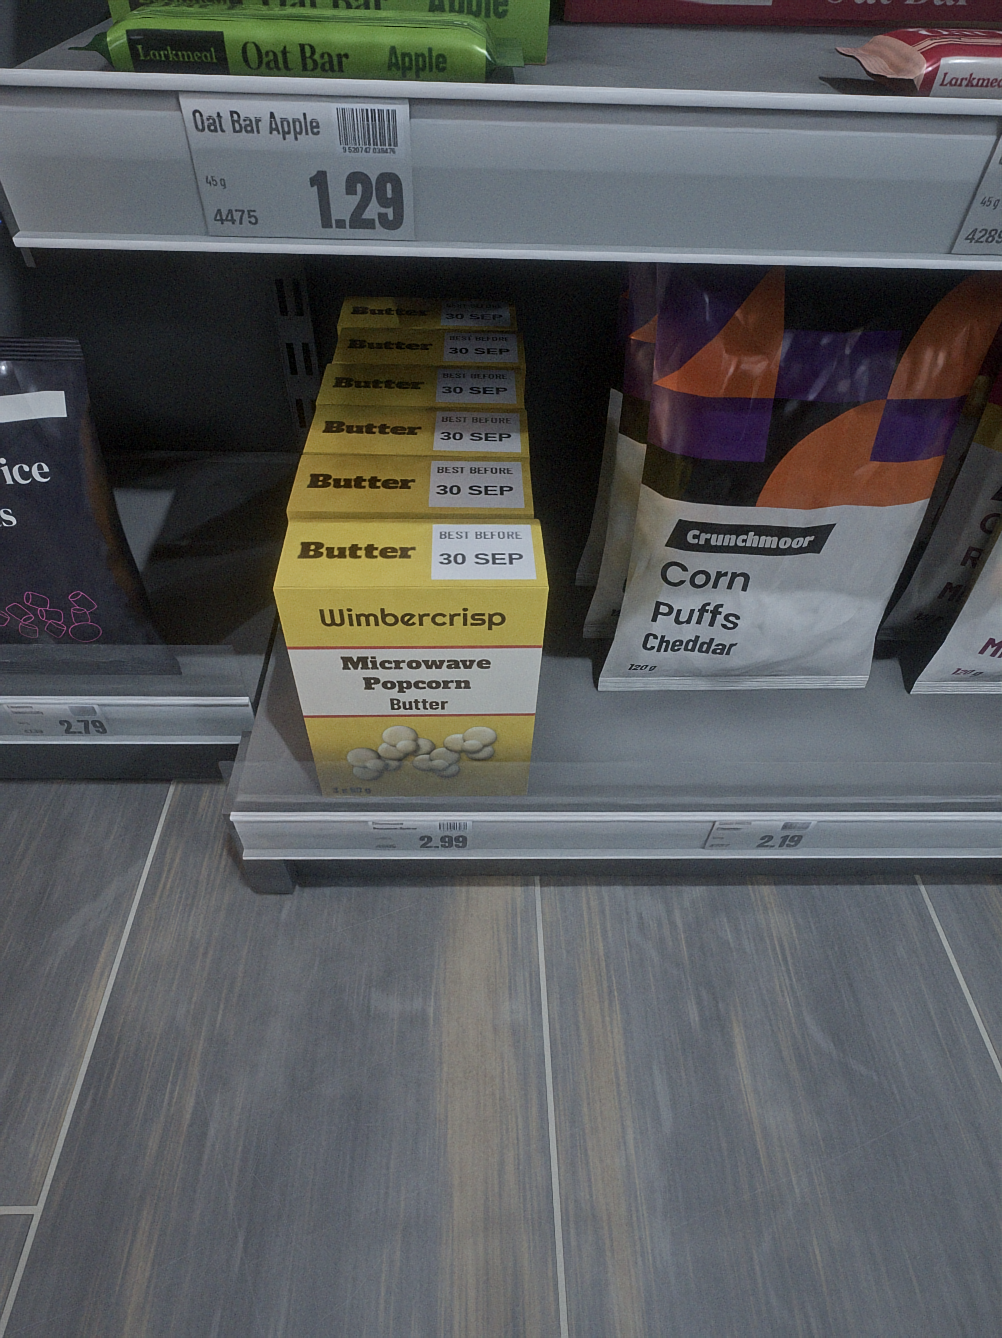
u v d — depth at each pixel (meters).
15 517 0.431
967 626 0.501
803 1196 0.467
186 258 0.608
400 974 0.551
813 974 0.559
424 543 0.372
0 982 0.539
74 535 0.442
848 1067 0.517
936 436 0.412
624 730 0.515
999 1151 0.486
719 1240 0.451
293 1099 0.495
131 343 0.656
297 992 0.540
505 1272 0.438
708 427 0.403
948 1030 0.535
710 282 0.377
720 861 0.583
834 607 0.469
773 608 0.468
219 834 0.623
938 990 0.554
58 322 0.642
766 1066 0.516
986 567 0.480
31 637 0.489
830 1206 0.464
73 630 0.483
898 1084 0.511
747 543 0.437
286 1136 0.481
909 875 0.616
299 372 0.659
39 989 0.537
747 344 0.385
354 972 0.551
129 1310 0.423
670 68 0.263
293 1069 0.507
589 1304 0.430
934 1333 0.426
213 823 0.630
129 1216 0.451
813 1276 0.441
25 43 0.509
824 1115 0.497
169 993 0.537
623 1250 0.447
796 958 0.567
